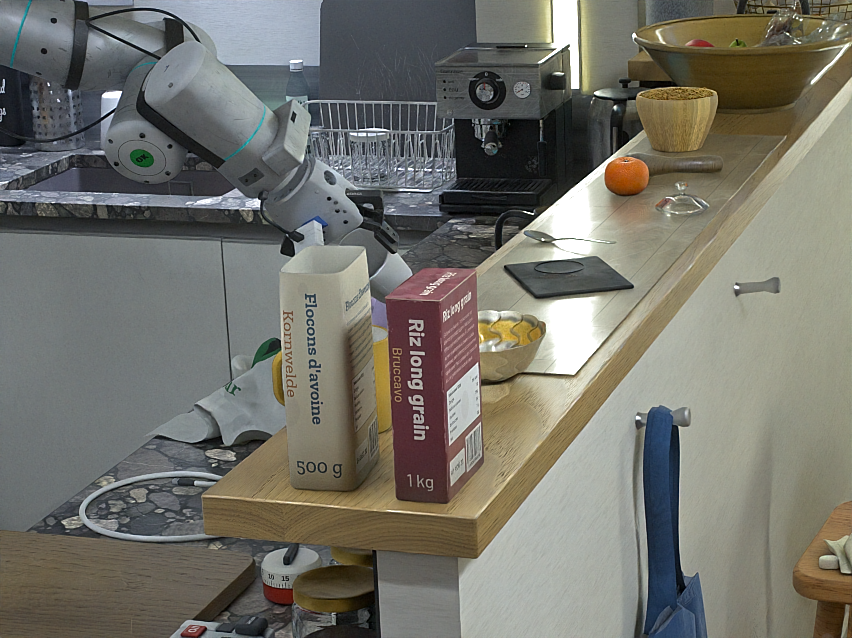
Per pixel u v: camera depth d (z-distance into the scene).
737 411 3.100
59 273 4.463
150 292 4.405
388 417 2.075
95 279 4.439
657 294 2.509
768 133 3.392
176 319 4.402
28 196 4.471
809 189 3.616
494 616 2.002
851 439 4.260
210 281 4.352
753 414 3.223
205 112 2.554
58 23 2.652
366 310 1.942
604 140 4.052
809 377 3.715
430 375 1.850
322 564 2.472
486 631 1.980
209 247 4.332
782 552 3.536
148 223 4.415
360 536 1.891
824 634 2.711
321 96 4.720
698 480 2.861
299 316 1.884
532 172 4.190
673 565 2.527
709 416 2.909
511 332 2.268
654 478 2.482
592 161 4.088
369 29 4.670
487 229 4.010
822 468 3.912
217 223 4.363
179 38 2.695
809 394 3.725
